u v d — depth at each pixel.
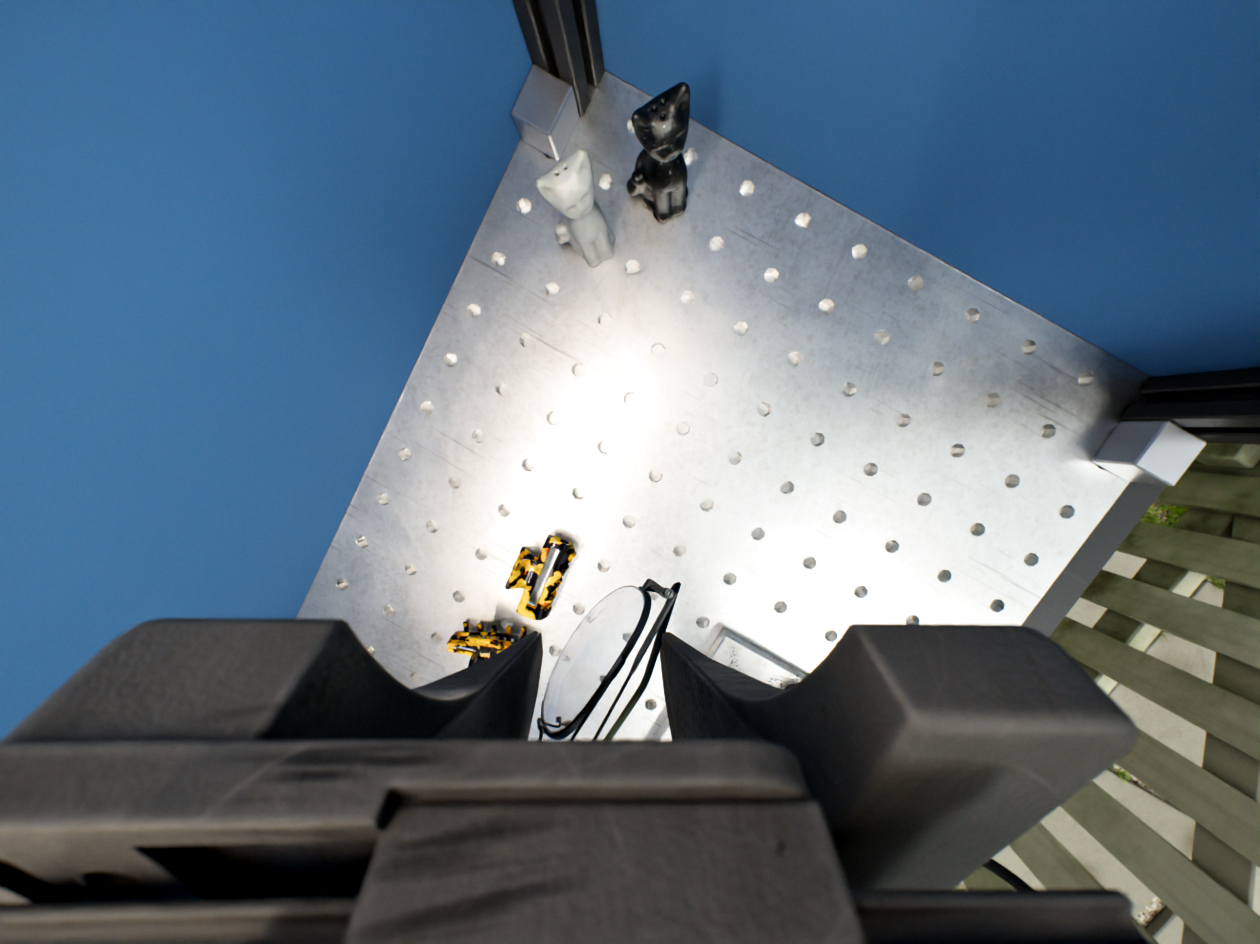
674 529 0.423
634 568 0.430
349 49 0.222
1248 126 0.197
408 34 0.246
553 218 0.396
